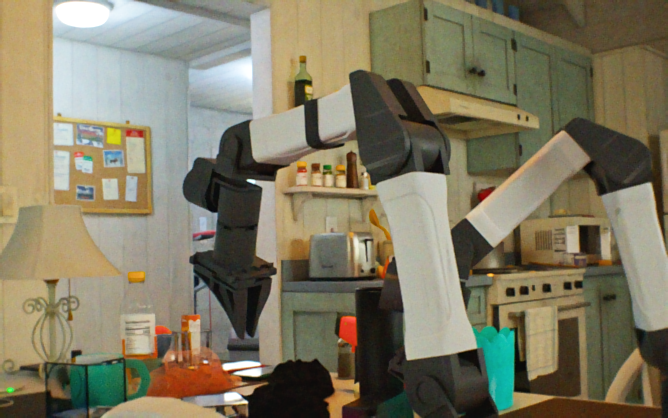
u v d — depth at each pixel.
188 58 4.288
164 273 4.160
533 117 3.826
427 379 0.791
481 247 1.045
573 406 1.252
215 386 1.461
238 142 0.990
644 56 4.414
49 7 2.486
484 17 4.378
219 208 1.032
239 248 1.034
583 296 3.675
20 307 2.367
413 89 0.900
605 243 4.131
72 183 3.788
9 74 2.380
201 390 1.451
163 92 4.218
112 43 3.934
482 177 4.265
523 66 4.038
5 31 2.377
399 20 3.514
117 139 3.980
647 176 1.030
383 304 1.066
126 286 3.988
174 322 4.188
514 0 5.645
